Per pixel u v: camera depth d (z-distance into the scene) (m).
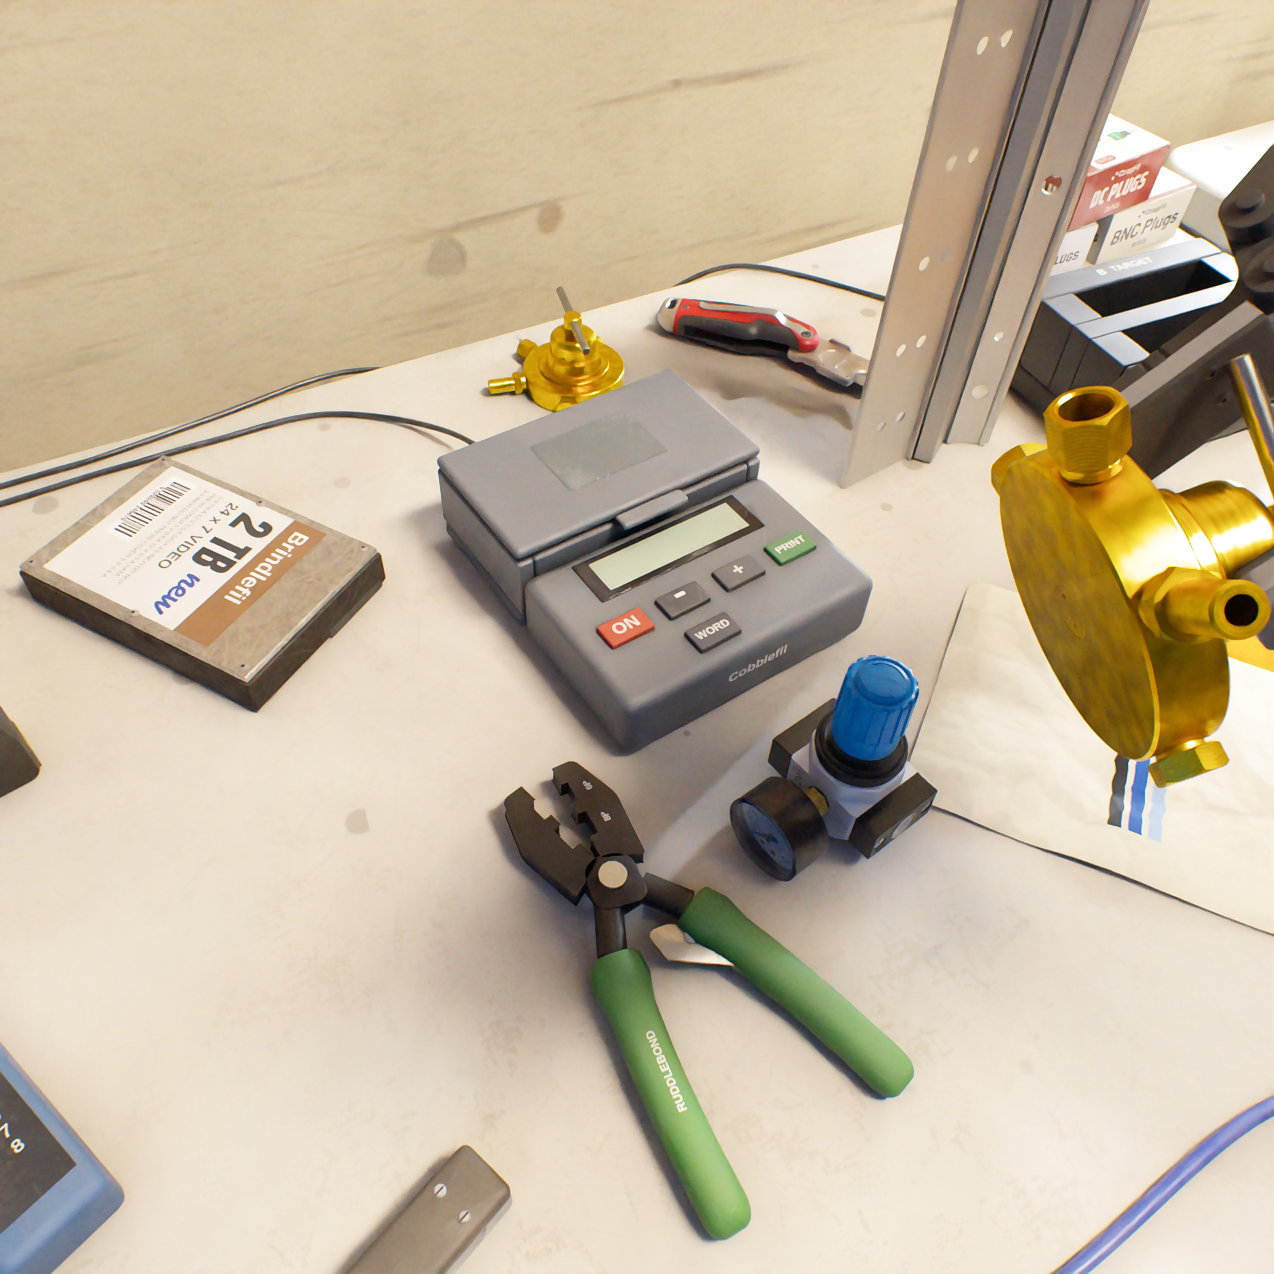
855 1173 0.391
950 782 0.496
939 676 0.544
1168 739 0.196
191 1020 0.417
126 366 0.663
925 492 0.636
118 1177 0.380
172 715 0.509
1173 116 1.003
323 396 0.670
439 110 0.651
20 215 0.577
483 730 0.511
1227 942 0.457
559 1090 0.406
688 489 0.554
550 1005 0.427
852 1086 0.411
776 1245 0.375
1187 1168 0.392
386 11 0.598
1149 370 0.223
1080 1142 0.402
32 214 0.579
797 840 0.440
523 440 0.561
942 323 0.582
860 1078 0.413
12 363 0.627
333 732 0.507
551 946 0.443
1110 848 0.476
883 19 0.767
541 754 0.504
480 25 0.629
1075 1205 0.388
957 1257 0.375
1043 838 0.483
